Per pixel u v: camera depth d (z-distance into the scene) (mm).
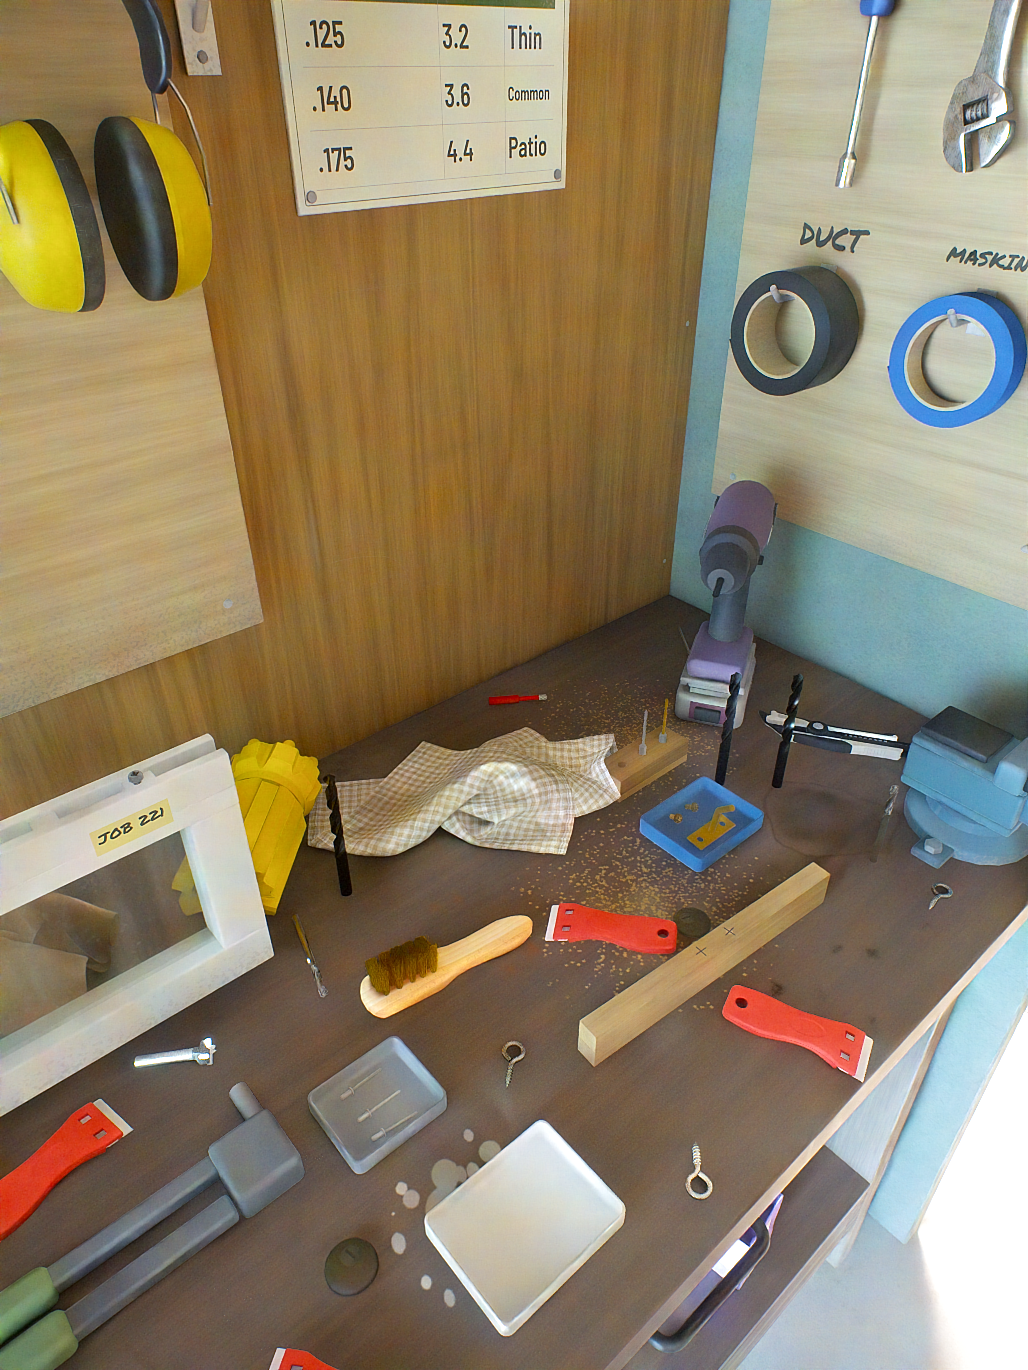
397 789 909
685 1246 561
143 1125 625
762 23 879
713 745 971
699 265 1021
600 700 1040
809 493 1019
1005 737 828
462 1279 538
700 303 1049
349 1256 552
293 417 775
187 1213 578
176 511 729
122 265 581
